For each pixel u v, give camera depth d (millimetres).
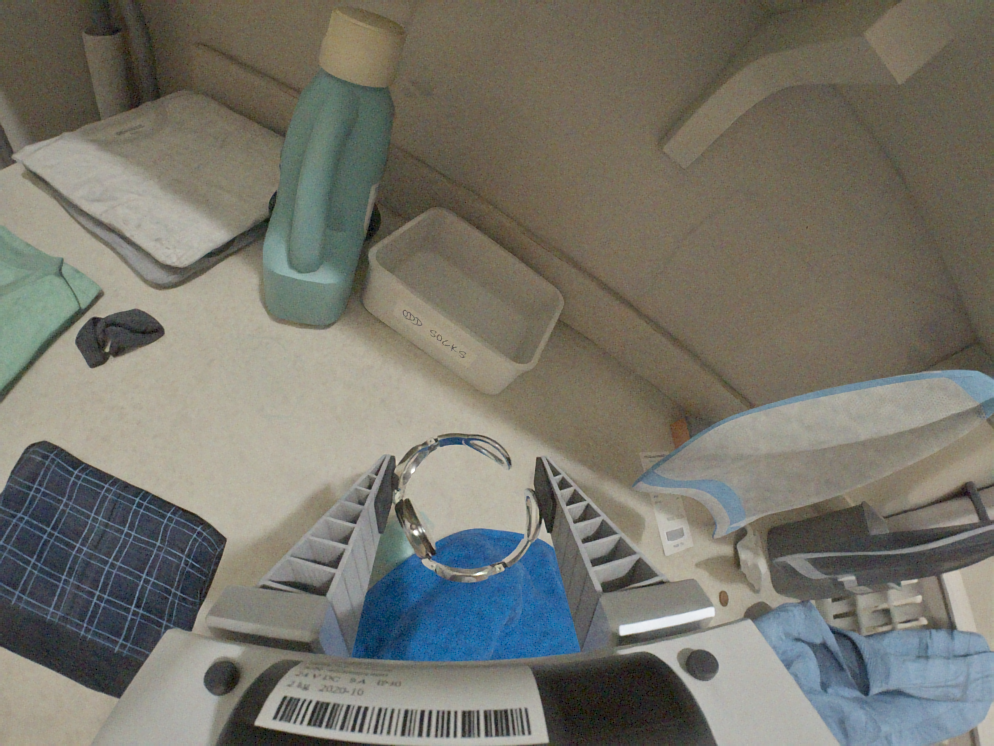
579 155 379
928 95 123
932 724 216
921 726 224
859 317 383
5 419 156
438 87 360
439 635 214
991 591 388
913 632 298
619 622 65
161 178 285
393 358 373
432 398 372
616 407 508
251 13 320
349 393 329
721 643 53
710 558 448
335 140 203
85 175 233
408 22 310
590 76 311
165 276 264
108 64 309
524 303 480
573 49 296
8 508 132
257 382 288
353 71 200
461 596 242
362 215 297
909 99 144
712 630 56
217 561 205
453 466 344
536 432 415
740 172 329
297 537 245
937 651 261
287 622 58
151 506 191
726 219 372
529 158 399
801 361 468
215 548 202
